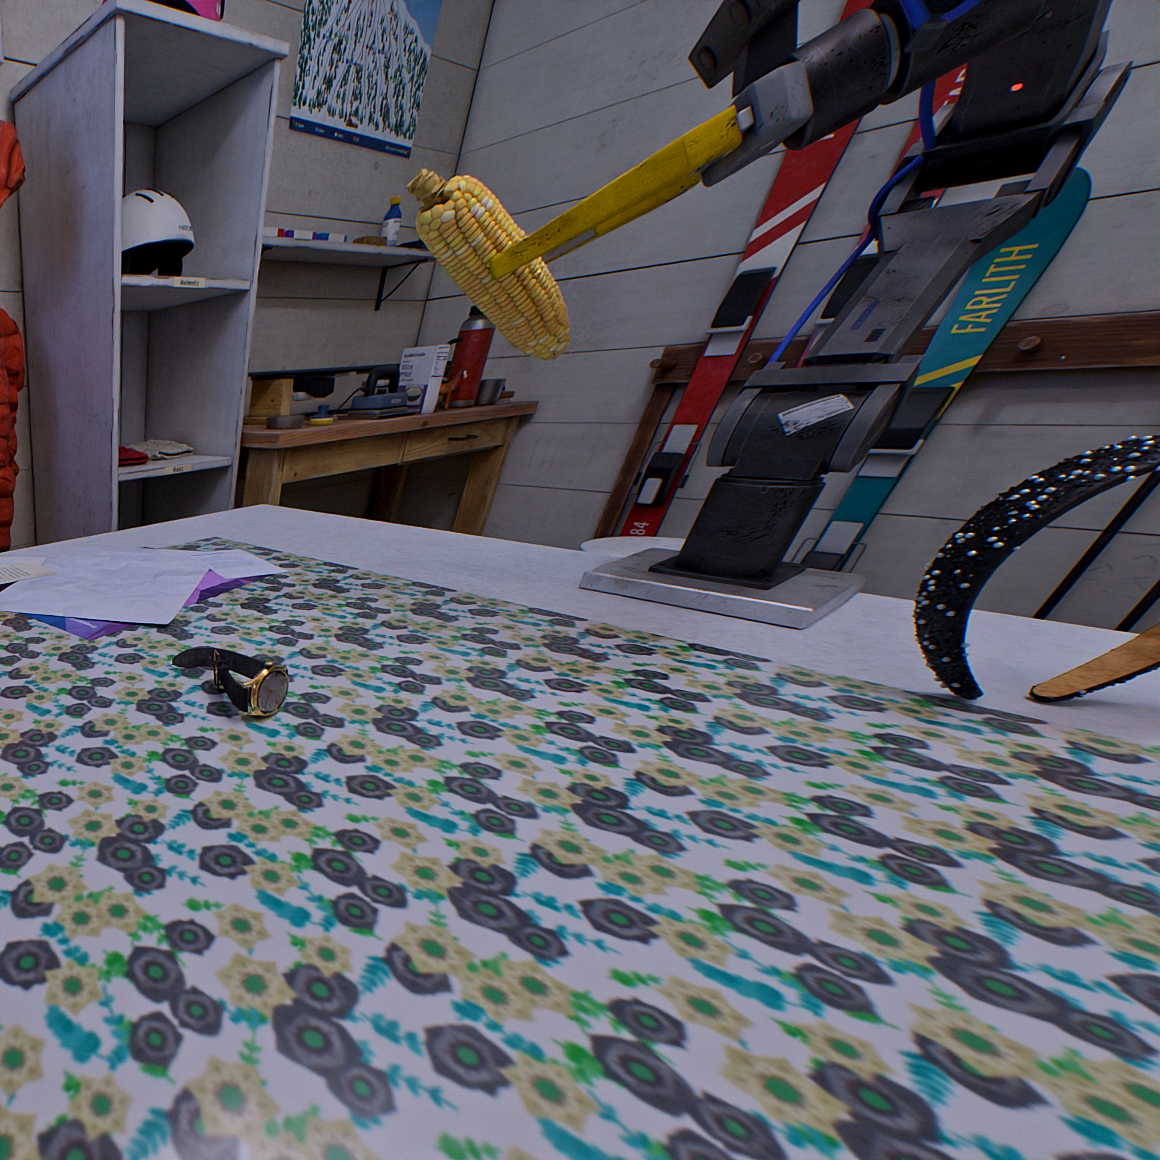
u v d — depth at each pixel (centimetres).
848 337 48.2
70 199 114.6
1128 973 20.4
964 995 20.1
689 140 36.6
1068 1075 17.8
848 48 34.1
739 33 36.2
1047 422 121.2
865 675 39.9
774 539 50.0
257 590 62.9
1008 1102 17.2
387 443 162.0
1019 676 38.6
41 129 115.9
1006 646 42.4
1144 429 113.5
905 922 22.7
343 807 30.6
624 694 39.2
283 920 24.5
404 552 73.3
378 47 158.8
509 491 203.2
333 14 148.7
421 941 23.2
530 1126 17.4
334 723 38.1
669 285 159.2
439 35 167.4
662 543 126.5
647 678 41.0
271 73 111.3
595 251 169.2
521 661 44.4
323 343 191.5
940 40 32.6
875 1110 17.2
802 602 47.3
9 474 135.5
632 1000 20.6
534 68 169.1
